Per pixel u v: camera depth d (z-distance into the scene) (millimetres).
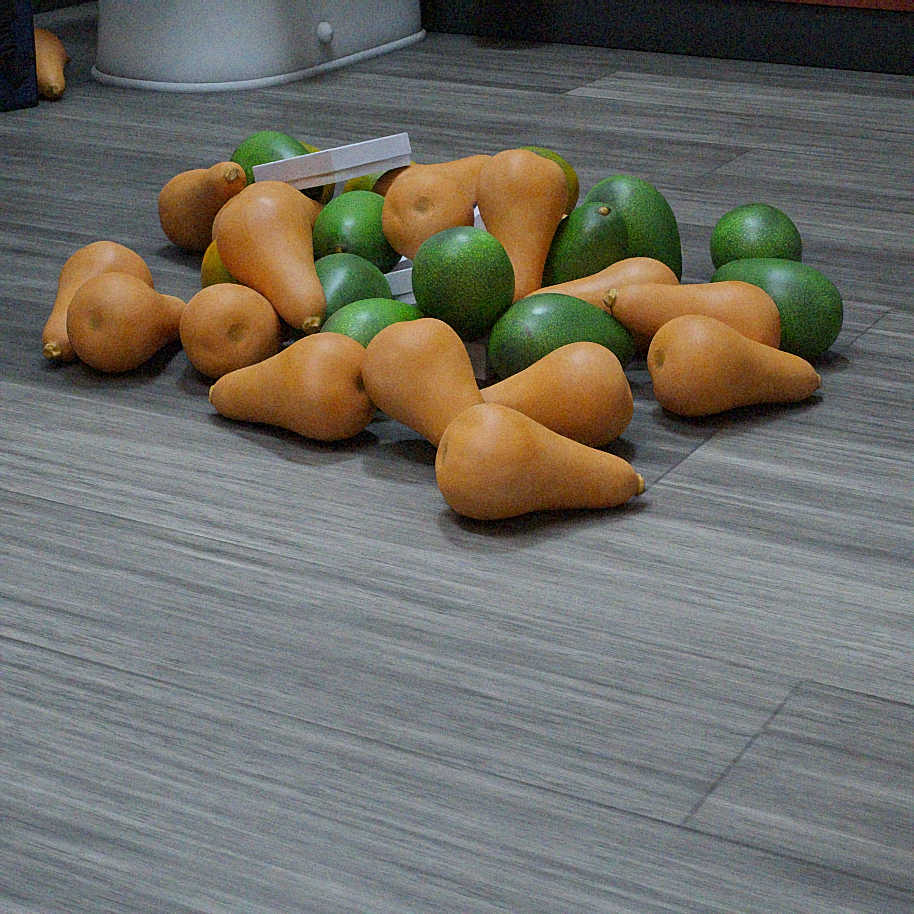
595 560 1103
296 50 2352
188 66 2289
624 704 951
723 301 1337
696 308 1336
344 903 801
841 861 827
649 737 922
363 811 864
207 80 2293
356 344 1254
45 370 1402
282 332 1478
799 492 1191
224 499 1185
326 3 2393
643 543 1124
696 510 1167
